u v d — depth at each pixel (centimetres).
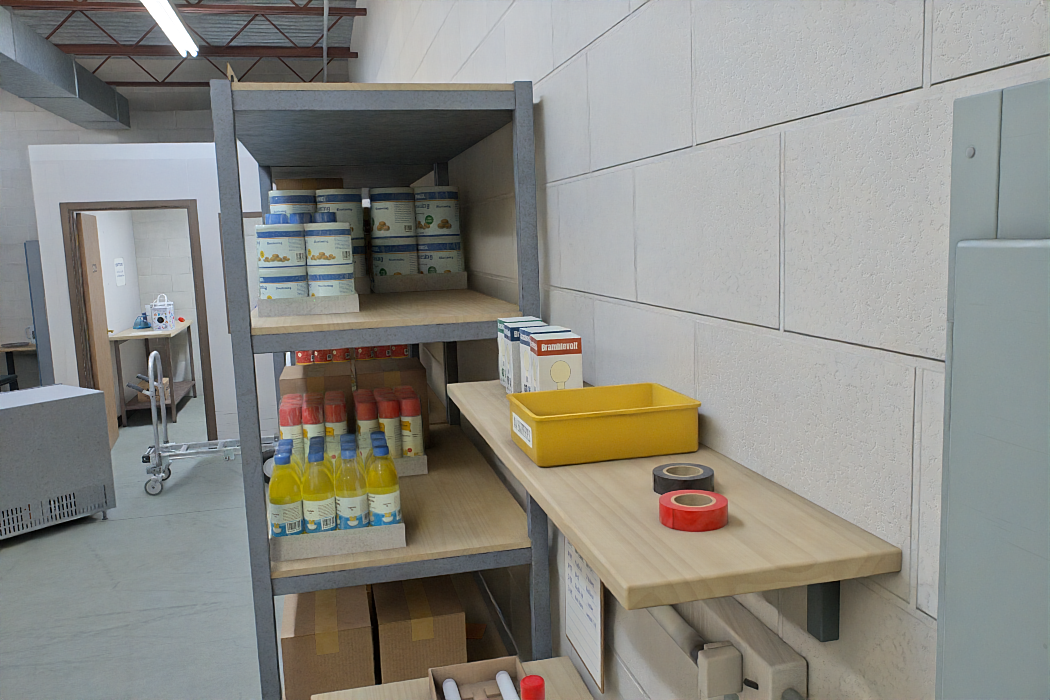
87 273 686.6
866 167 70.3
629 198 124.4
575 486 89.2
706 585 65.2
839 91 73.2
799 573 67.0
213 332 703.8
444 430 280.5
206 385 706.5
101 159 668.4
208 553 481.9
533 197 167.5
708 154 98.4
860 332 72.6
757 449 91.7
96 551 491.8
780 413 86.5
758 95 86.5
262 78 967.1
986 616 44.4
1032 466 40.8
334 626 186.4
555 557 182.1
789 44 80.3
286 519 170.4
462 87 162.3
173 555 480.8
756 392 91.1
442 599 198.2
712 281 99.6
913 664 68.8
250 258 988.2
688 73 102.2
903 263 66.7
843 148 73.2
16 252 931.1
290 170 285.0
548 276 172.1
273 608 166.1
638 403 114.1
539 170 173.4
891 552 68.8
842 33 72.3
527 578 211.4
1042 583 40.7
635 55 118.3
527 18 174.6
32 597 429.7
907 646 69.3
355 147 221.7
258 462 161.5
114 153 670.0
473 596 264.3
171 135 952.5
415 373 253.5
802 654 85.5
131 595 427.6
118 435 784.4
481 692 155.5
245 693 330.2
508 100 164.4
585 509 81.7
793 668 84.0
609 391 112.9
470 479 223.0
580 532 75.5
